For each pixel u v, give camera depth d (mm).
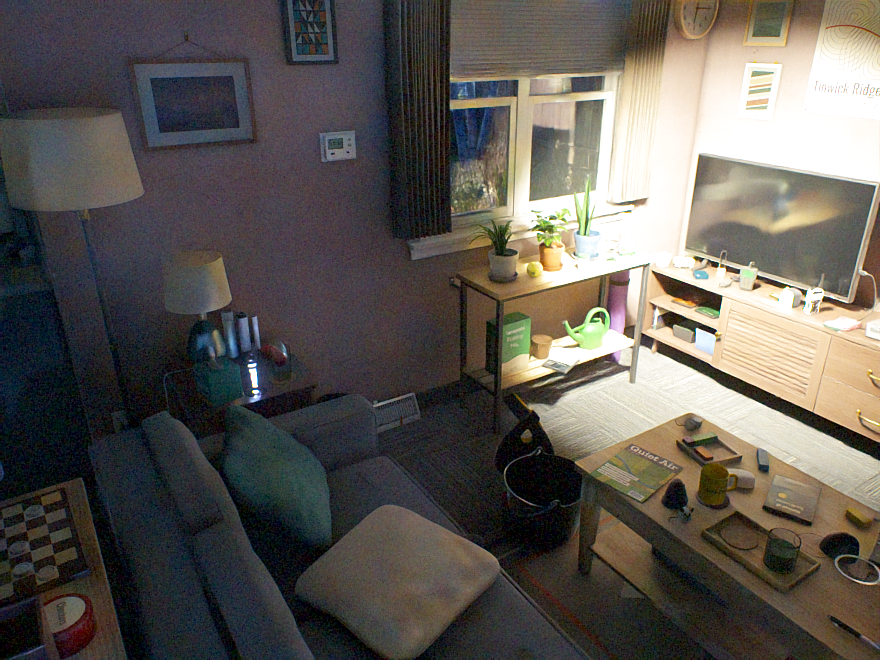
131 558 1418
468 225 3345
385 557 1748
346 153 2746
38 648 844
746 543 1900
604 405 3513
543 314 3742
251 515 2058
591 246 3313
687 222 4117
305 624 1686
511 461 2900
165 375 2532
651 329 4039
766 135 3574
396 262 3088
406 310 3211
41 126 1875
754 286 3549
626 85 3394
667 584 2209
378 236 2989
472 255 3321
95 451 1786
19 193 1948
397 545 1773
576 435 3252
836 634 1632
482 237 3244
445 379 3499
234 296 2714
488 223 3398
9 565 1214
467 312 3428
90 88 2207
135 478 1662
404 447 3153
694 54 3710
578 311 3895
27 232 2970
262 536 1978
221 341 2547
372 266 3024
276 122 2574
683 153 3938
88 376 2506
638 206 3876
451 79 2952
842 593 1750
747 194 3489
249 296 2749
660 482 2161
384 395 3311
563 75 3285
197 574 1372
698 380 3768
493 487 2881
